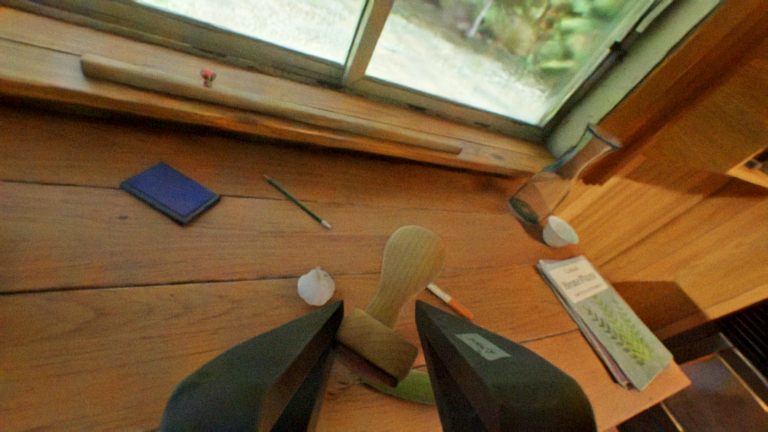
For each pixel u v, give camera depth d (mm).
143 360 331
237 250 456
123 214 423
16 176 400
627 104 820
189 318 374
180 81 485
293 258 486
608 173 1016
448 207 754
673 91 806
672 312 1892
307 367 91
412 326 493
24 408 277
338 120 607
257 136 657
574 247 880
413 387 398
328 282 436
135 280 377
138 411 304
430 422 409
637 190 1437
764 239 1602
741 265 1664
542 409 63
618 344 651
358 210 617
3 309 313
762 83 882
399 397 414
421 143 708
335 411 373
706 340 1219
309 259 497
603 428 516
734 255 1687
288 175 601
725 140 937
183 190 471
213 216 477
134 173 470
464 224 734
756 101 889
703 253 1789
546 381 68
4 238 352
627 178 1315
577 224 1535
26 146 430
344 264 518
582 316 664
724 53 762
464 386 81
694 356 1246
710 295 1758
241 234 476
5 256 342
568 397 65
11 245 350
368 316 120
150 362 332
